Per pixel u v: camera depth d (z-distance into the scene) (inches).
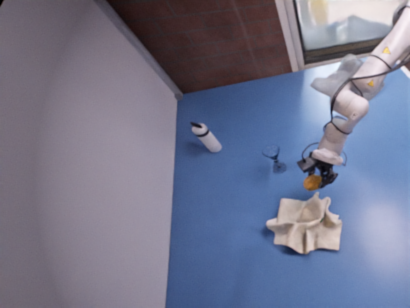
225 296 29.05
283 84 53.29
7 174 18.48
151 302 26.96
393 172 38.78
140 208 29.93
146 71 43.01
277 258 31.49
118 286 23.81
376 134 43.68
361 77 23.01
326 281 29.69
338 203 35.88
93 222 23.48
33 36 24.56
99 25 35.23
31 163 20.27
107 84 32.15
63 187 21.97
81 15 32.42
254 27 47.55
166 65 49.00
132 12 40.93
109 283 23.05
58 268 19.54
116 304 23.08
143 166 33.16
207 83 54.54
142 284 26.54
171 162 40.51
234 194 37.32
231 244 32.75
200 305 28.59
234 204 36.30
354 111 23.32
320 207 31.34
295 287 29.39
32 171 20.13
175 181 39.08
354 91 25.12
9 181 18.44
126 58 38.55
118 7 40.01
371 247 31.95
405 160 40.10
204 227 34.30
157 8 41.29
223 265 31.17
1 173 18.14
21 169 19.45
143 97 39.11
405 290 28.82
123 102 33.88
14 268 17.04
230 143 43.54
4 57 21.10
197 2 41.97
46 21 26.72
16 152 19.54
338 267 30.61
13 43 22.29
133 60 40.27
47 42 25.90
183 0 41.28
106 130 29.05
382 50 23.01
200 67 51.13
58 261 19.70
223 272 30.66
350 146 42.22
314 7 48.49
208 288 29.63
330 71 55.61
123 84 35.36
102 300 21.97
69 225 21.35
